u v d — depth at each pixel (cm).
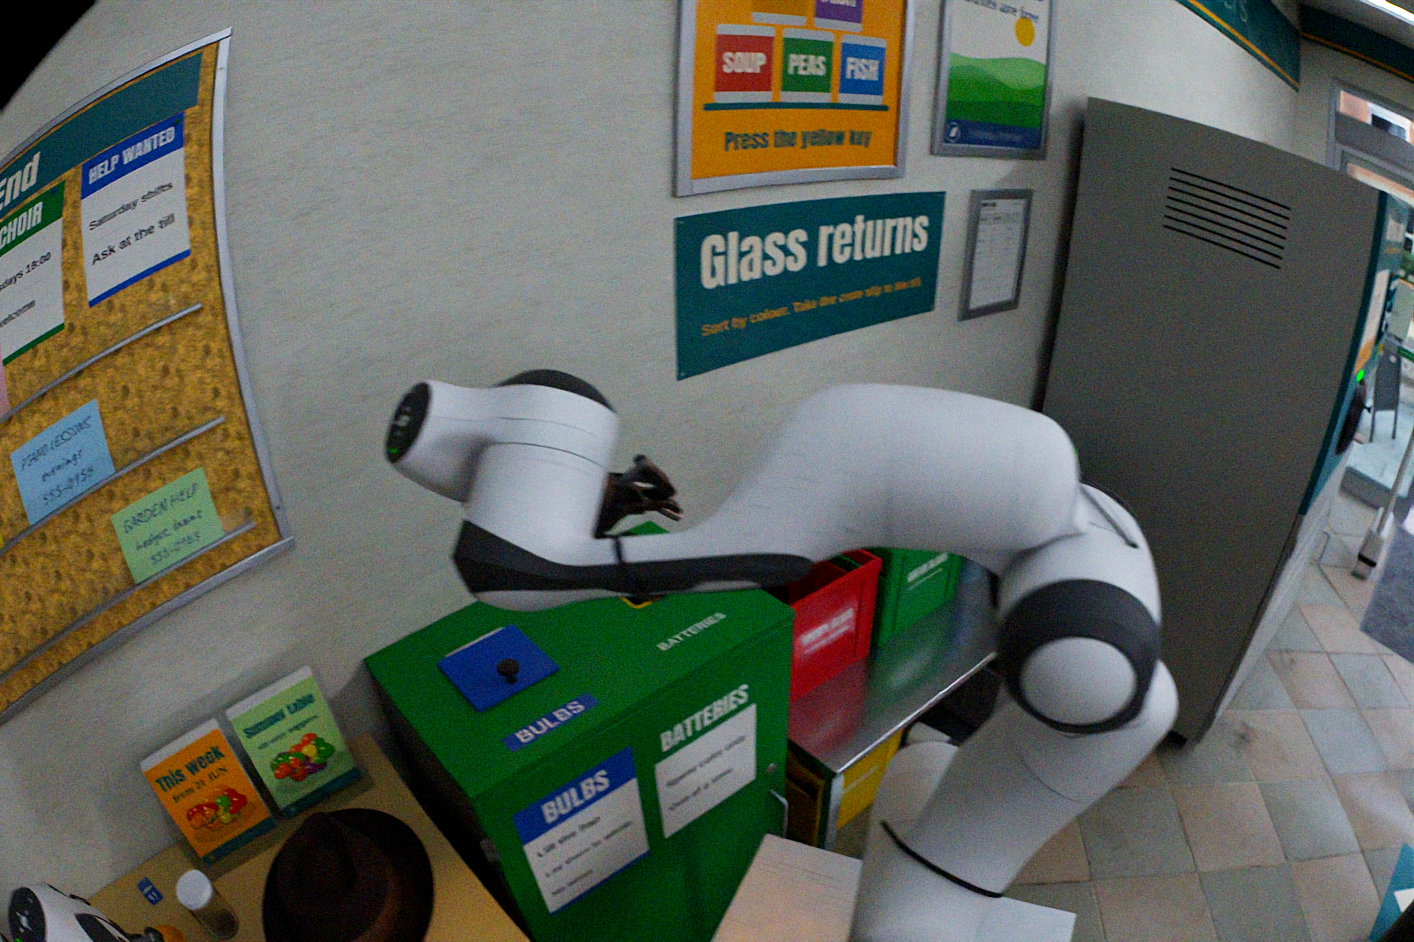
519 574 53.7
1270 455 177.4
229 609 92.8
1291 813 221.1
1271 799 225.8
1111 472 215.9
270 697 96.2
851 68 116.1
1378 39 210.8
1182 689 230.5
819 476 49.1
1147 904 198.4
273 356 80.8
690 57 94.9
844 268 145.2
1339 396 155.1
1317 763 237.3
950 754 79.5
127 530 73.3
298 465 91.6
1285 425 170.3
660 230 113.2
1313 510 192.1
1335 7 209.8
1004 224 172.2
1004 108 148.5
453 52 72.0
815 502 49.7
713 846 147.3
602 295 113.1
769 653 128.0
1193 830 217.6
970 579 195.7
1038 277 195.2
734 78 103.2
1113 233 177.7
